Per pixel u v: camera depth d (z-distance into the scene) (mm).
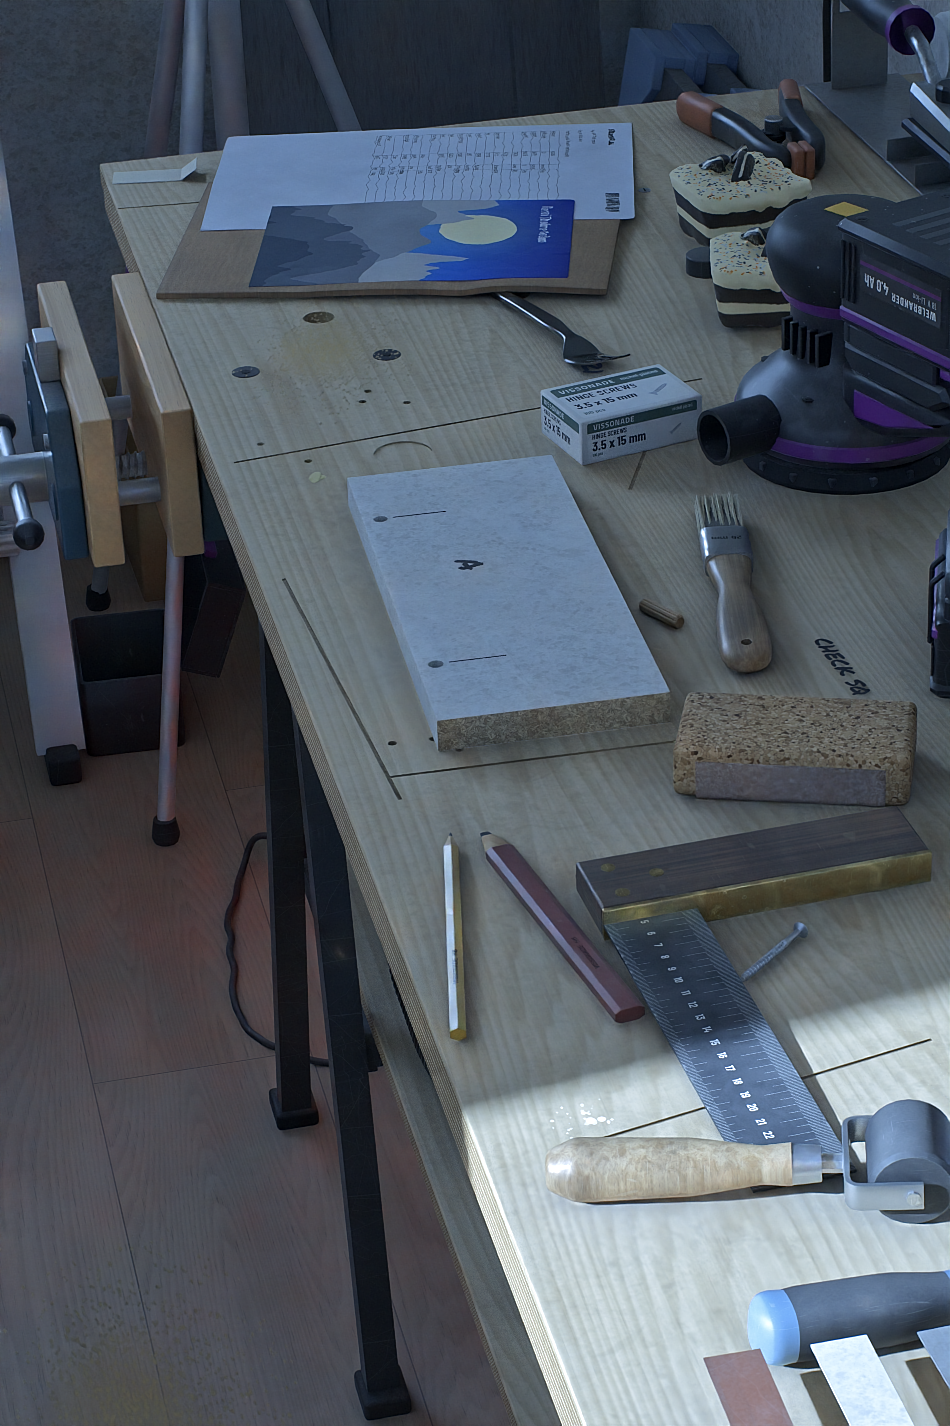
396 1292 2809
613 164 2540
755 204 2370
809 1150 1448
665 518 2030
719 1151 1448
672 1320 1393
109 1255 2866
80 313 4028
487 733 1802
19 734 3641
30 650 3530
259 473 2106
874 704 1768
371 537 1982
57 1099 3063
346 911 2579
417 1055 2564
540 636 1869
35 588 3520
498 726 1801
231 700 3687
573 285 2326
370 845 1722
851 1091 1525
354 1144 2626
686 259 2353
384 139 2609
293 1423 2675
